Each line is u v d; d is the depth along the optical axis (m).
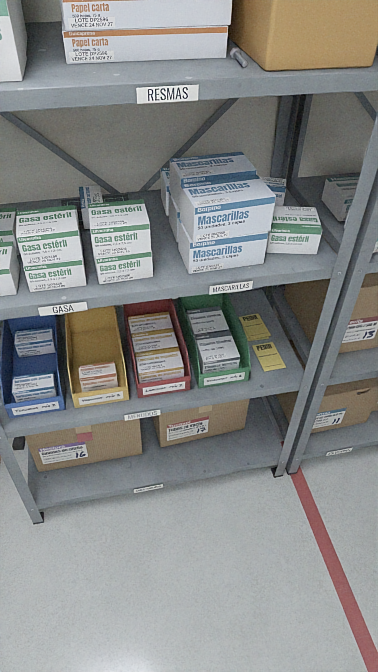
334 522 1.664
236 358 1.389
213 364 1.385
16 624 1.421
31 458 1.685
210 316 1.505
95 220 0.979
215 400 1.374
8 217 1.112
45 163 1.271
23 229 0.951
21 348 1.430
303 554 1.584
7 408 1.252
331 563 1.564
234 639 1.405
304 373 1.370
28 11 1.034
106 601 1.472
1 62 0.724
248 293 1.697
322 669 1.354
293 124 1.285
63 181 1.315
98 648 1.382
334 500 1.722
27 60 0.826
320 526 1.652
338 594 1.496
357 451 1.868
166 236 1.193
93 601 1.471
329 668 1.356
